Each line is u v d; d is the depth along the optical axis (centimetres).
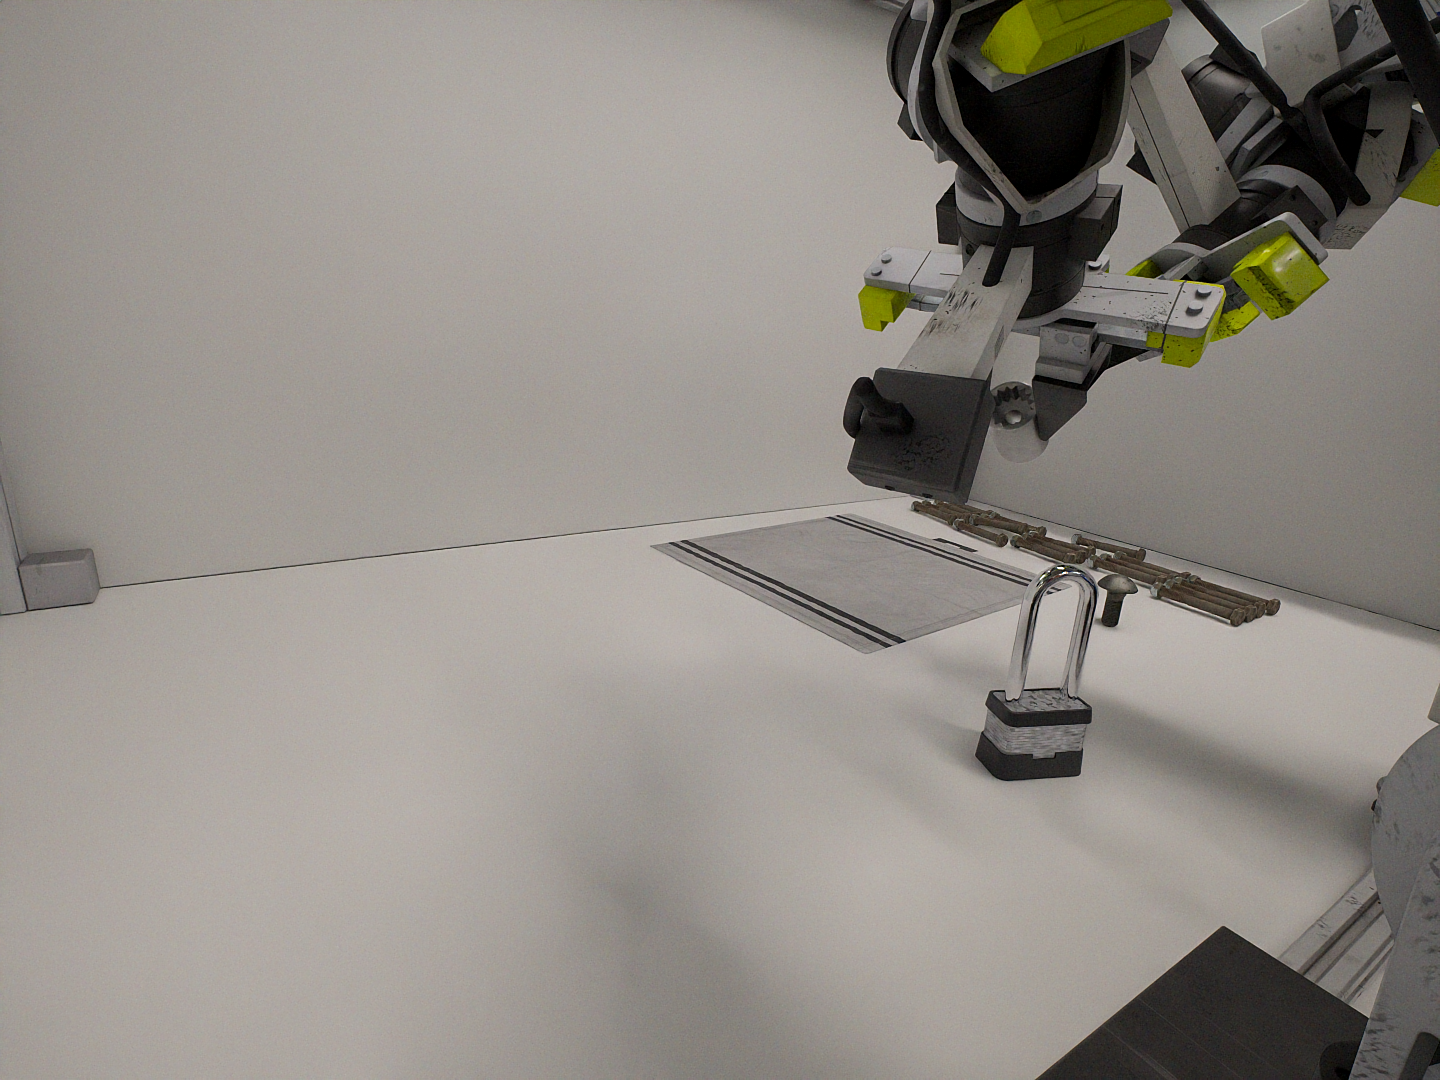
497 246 69.8
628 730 44.1
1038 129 27.1
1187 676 55.5
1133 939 30.8
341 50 59.4
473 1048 24.7
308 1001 26.0
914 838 36.1
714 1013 26.4
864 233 92.8
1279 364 75.9
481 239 68.9
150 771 37.9
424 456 71.4
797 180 85.5
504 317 71.9
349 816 35.4
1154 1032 23.7
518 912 30.4
